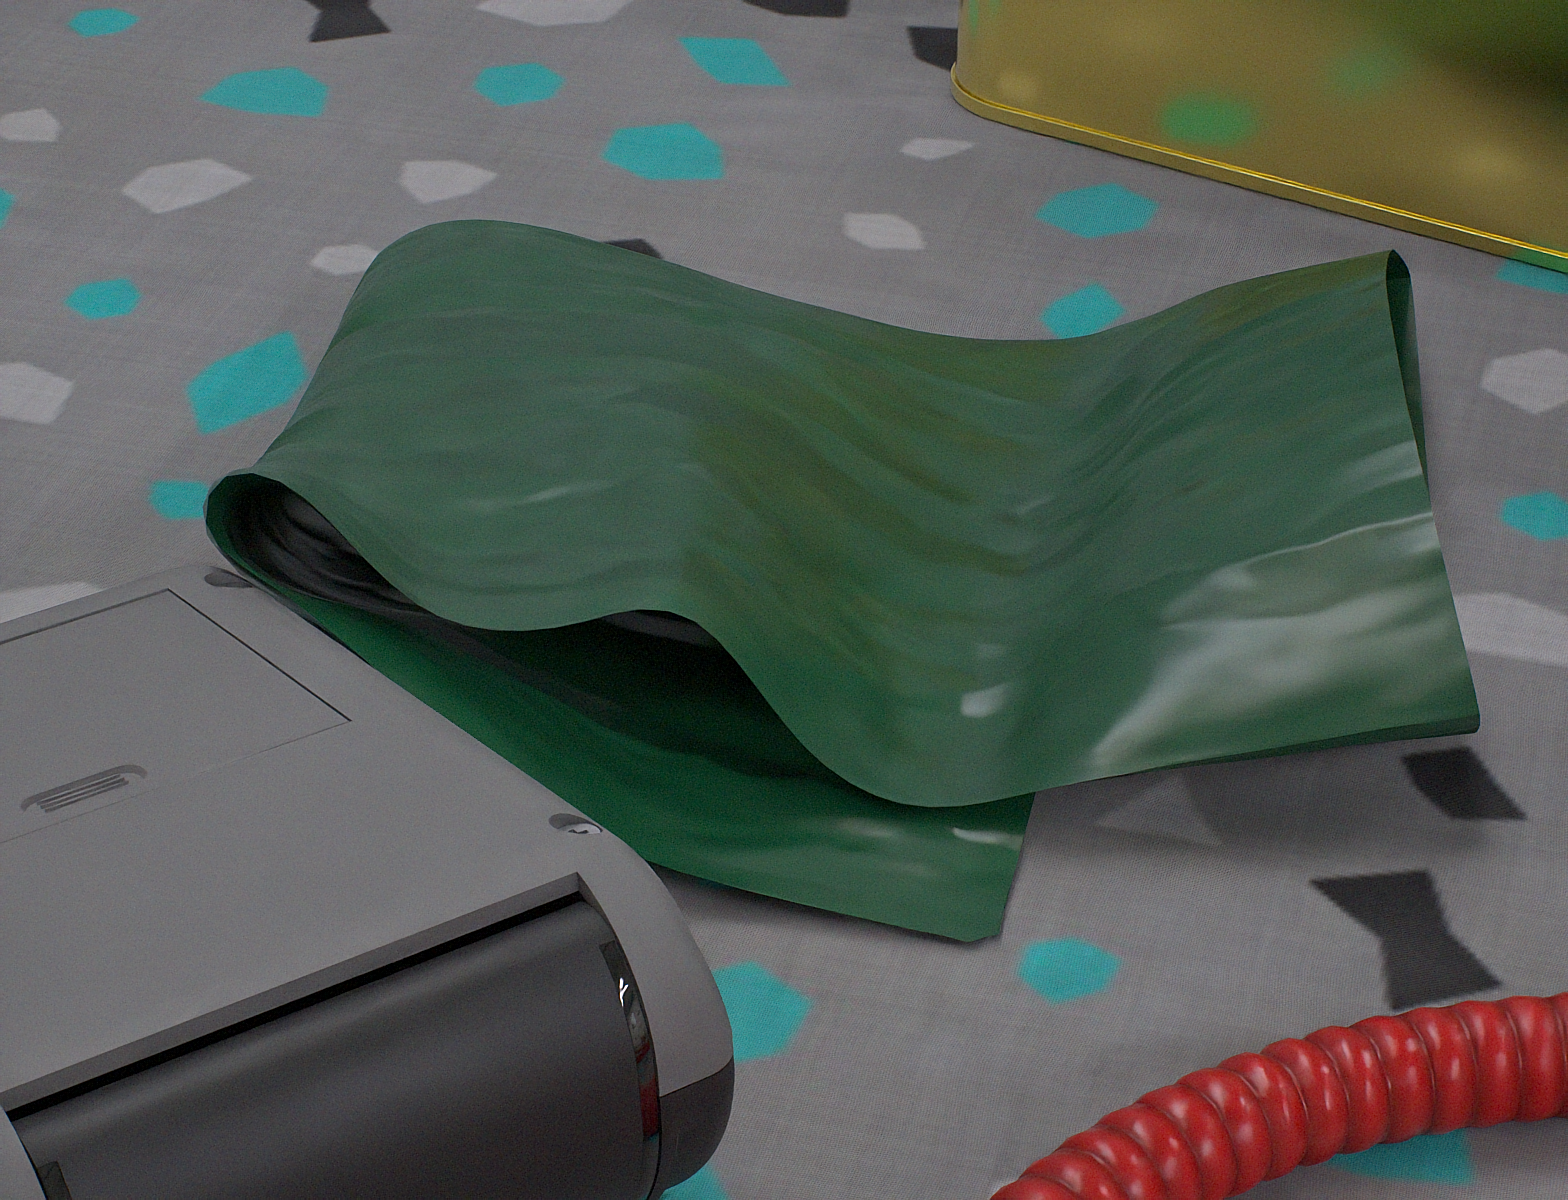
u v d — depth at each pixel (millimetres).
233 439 543
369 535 459
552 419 500
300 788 399
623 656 487
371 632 455
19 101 637
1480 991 441
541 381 510
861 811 465
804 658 469
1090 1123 420
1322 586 466
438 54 656
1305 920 452
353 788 398
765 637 463
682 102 642
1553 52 579
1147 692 464
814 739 461
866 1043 431
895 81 650
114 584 510
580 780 457
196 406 551
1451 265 596
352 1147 362
